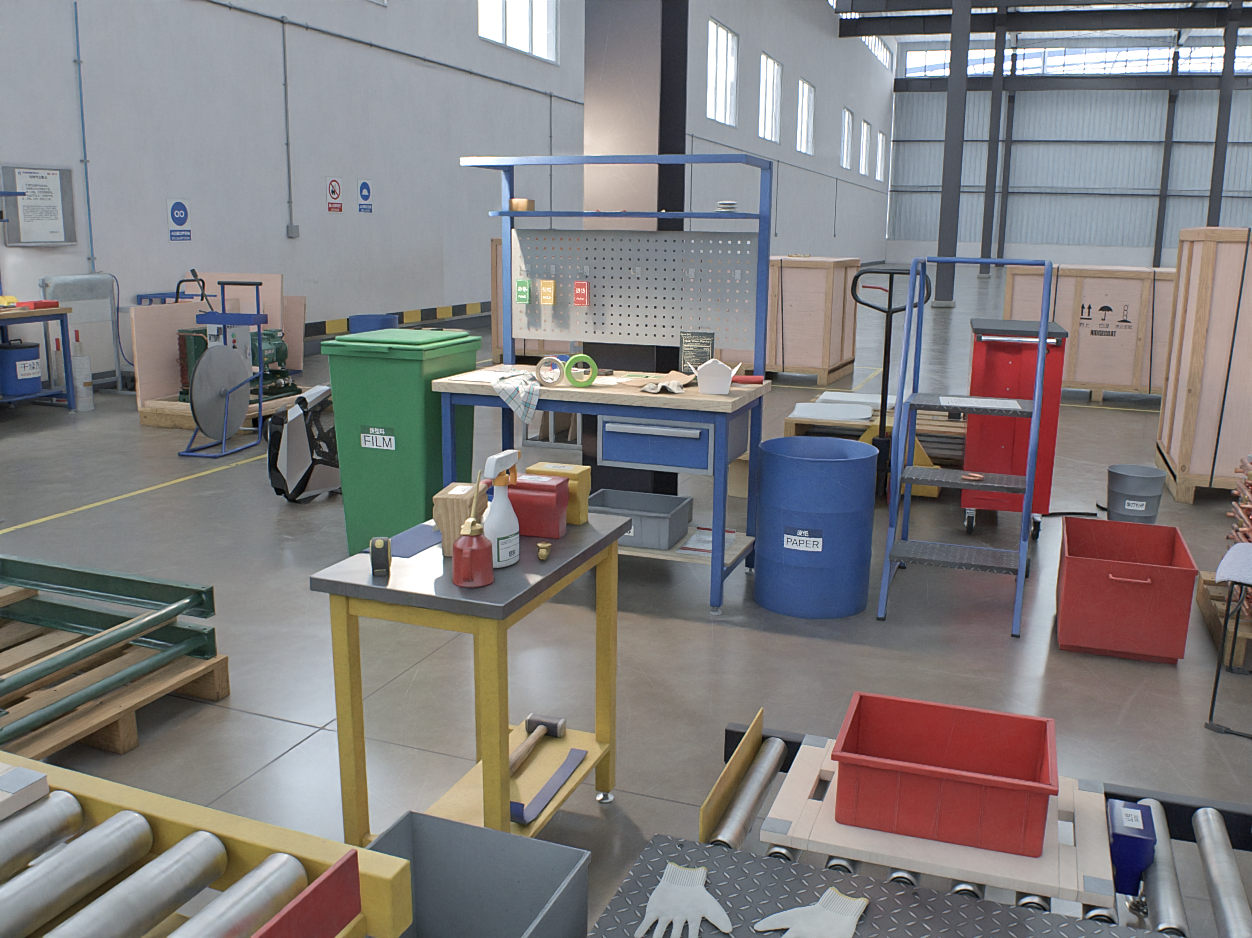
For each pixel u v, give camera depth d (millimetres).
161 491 5657
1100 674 3438
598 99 4523
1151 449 7187
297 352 10241
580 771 2453
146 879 1115
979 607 4061
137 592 3243
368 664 3452
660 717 3109
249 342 7562
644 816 2575
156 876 1123
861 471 3843
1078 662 3536
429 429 4310
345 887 1092
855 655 3585
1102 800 2087
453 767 2797
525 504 2316
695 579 4354
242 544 4733
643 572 4435
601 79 4500
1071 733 3023
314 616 3870
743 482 5687
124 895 1086
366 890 1164
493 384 4060
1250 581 2960
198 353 7618
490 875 1945
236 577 4284
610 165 4563
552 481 2314
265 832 1232
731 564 4053
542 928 1694
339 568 2106
